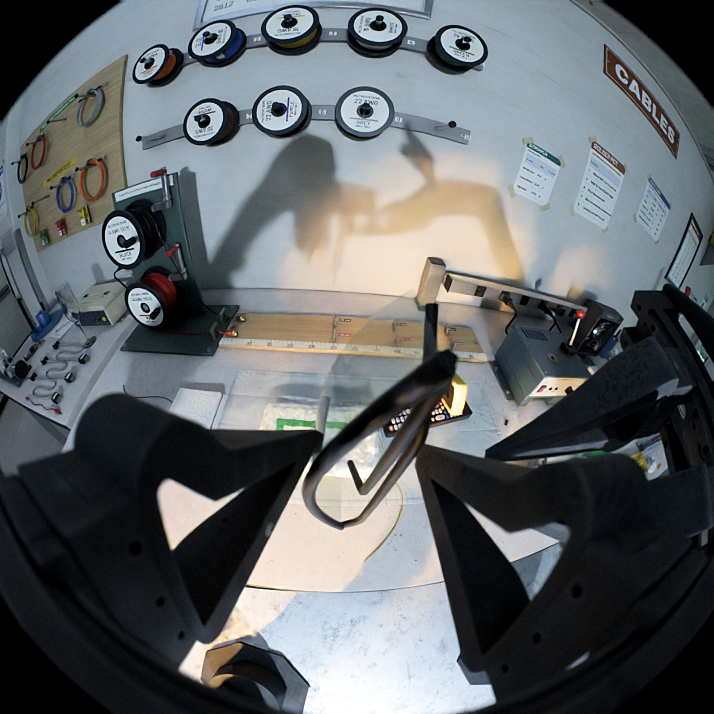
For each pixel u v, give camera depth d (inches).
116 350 20.34
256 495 2.41
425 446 3.36
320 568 10.79
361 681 7.79
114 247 13.61
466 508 2.50
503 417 19.55
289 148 18.04
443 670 8.28
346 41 9.57
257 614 11.06
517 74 10.33
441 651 9.71
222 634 8.99
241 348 21.61
